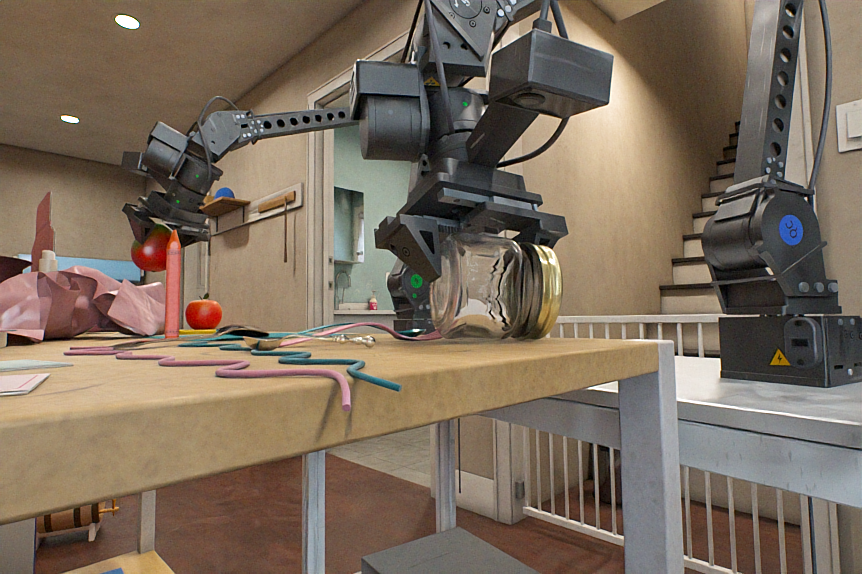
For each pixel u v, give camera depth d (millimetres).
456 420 1968
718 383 477
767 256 461
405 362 190
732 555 1294
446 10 387
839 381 447
